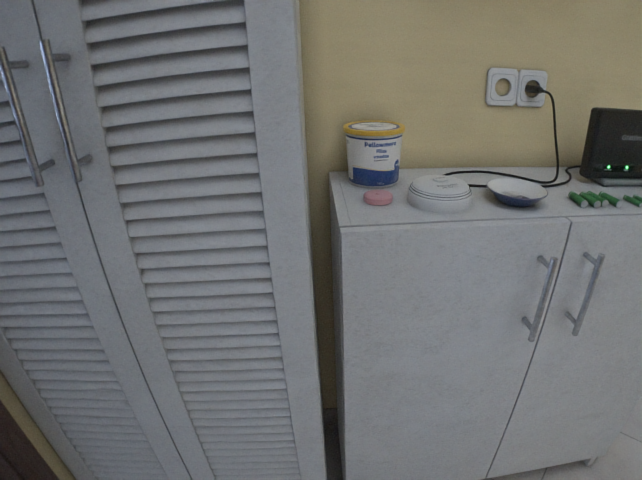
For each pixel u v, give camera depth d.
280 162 0.475
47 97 0.411
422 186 0.623
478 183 0.738
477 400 0.763
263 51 0.412
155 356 0.612
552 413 0.814
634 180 0.720
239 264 0.551
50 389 0.657
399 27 0.696
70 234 0.500
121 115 0.437
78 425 0.706
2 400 0.619
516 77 0.741
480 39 0.711
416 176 0.782
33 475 0.657
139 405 0.669
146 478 0.796
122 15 0.390
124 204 0.497
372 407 0.748
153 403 0.667
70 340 0.600
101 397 0.661
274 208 0.503
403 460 0.850
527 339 0.691
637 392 0.814
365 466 0.852
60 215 0.485
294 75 0.427
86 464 0.767
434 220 0.587
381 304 0.628
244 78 0.431
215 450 0.753
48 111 0.419
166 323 0.584
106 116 0.436
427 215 0.604
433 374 0.714
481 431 0.819
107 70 0.413
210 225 0.513
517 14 0.687
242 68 0.432
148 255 0.534
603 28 0.700
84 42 0.387
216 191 0.490
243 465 0.779
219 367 0.633
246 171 0.481
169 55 0.416
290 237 0.524
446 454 0.853
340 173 0.813
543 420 0.824
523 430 0.835
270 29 0.401
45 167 0.430
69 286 0.543
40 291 0.551
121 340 0.593
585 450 0.916
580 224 0.580
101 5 0.376
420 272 0.603
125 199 0.486
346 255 0.581
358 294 0.616
